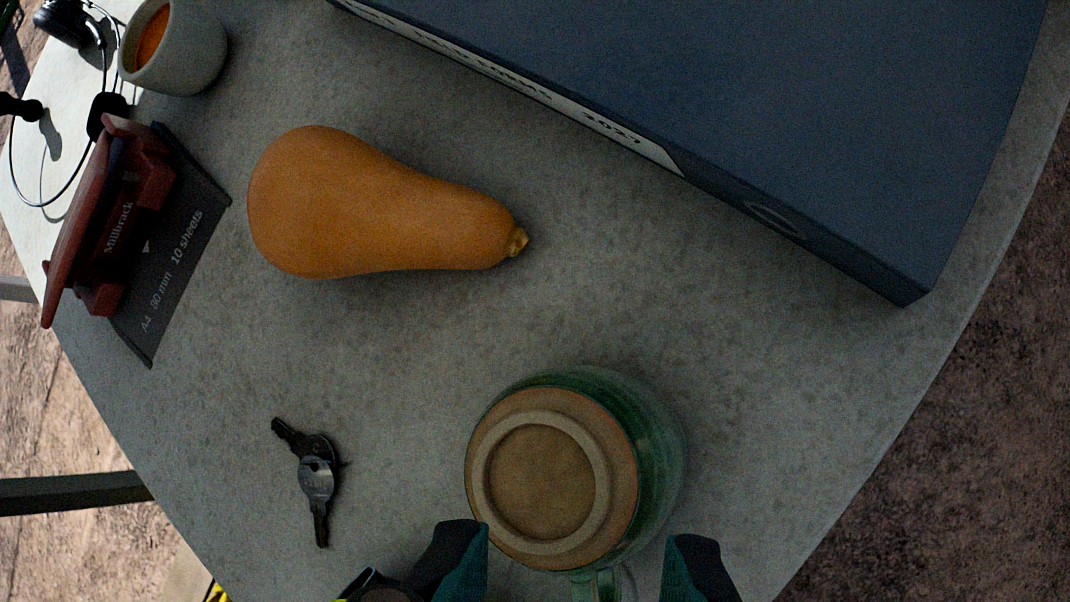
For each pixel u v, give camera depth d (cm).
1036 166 20.7
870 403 22.8
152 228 37.6
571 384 21.3
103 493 82.9
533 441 20.9
